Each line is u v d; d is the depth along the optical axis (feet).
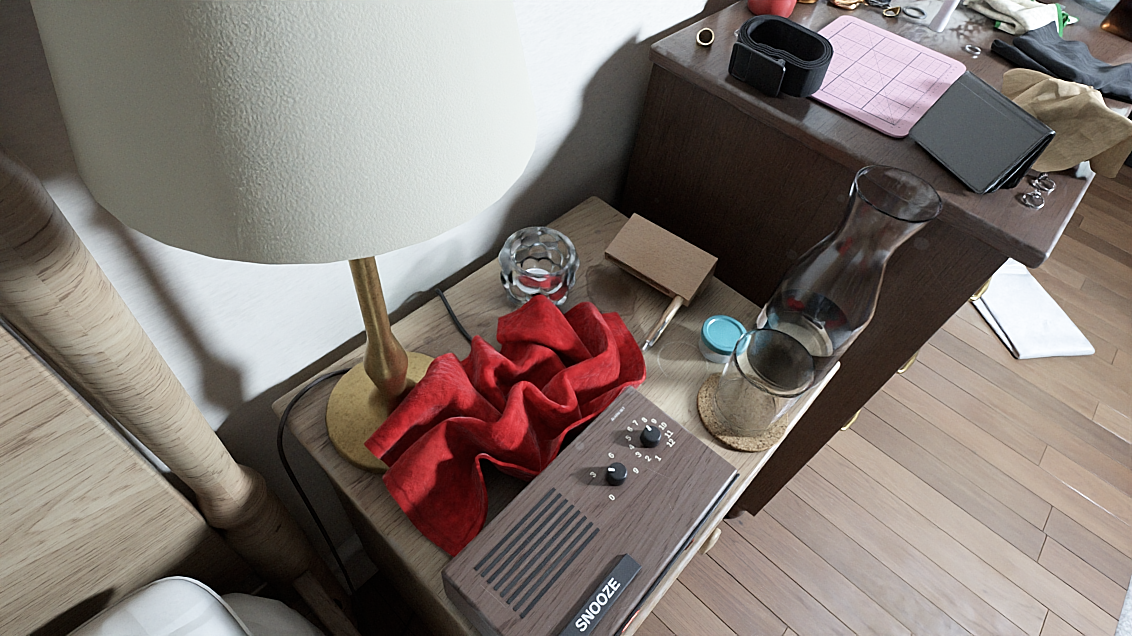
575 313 2.281
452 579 1.483
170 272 1.509
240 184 0.792
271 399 2.086
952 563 4.143
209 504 1.798
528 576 1.506
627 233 2.421
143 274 1.458
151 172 0.798
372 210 0.858
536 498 1.632
